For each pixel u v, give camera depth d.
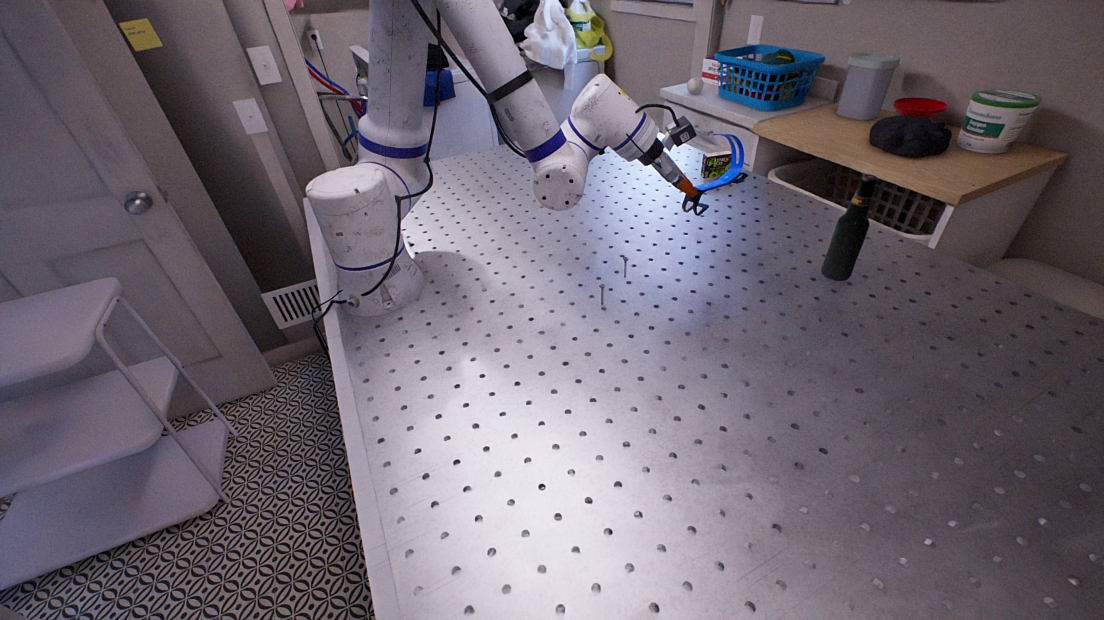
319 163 1.832
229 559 1.490
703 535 0.627
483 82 0.838
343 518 1.571
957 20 1.445
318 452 1.789
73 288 1.413
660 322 0.973
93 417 1.442
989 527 0.609
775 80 1.788
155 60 1.478
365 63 2.640
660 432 0.760
